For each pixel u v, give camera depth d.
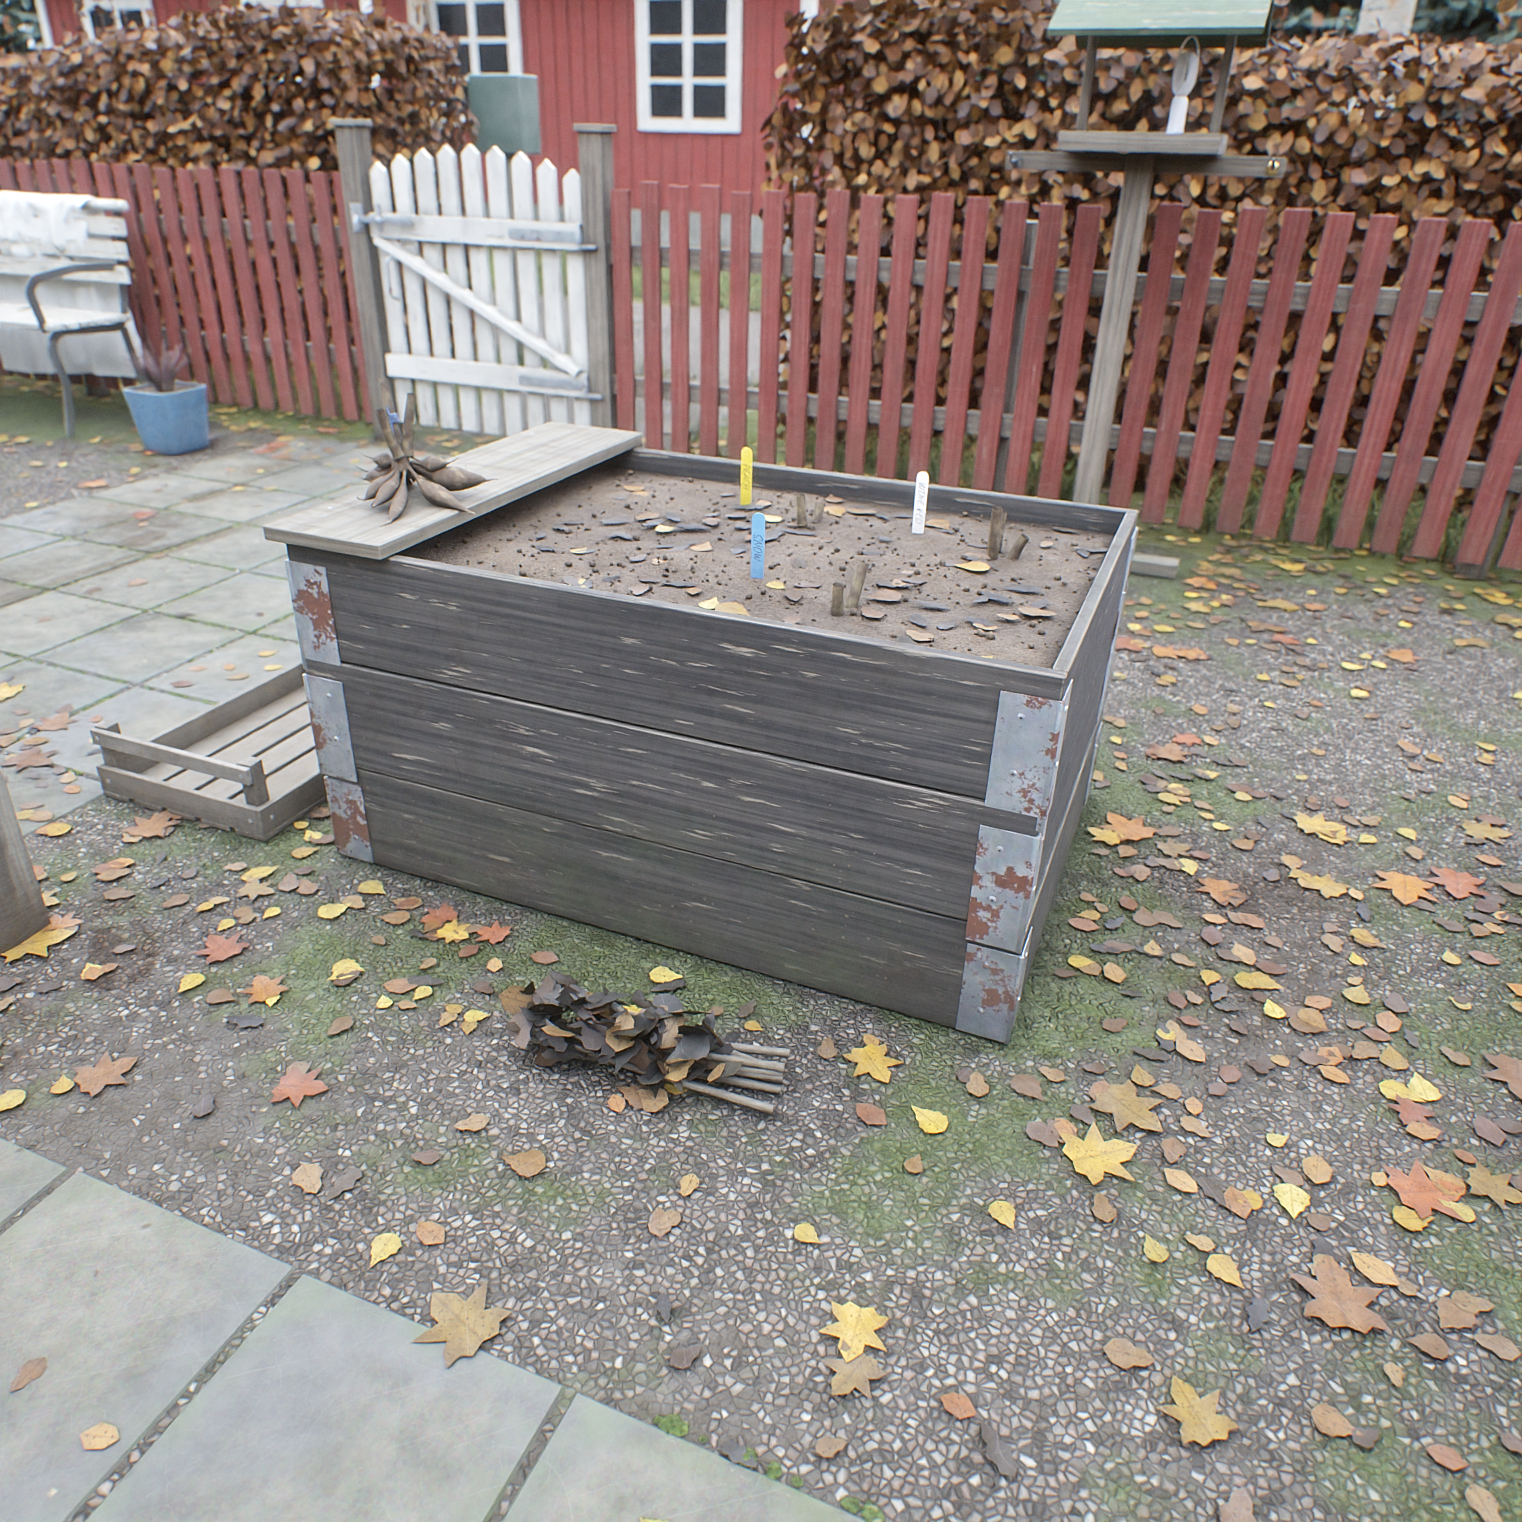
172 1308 1.268
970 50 4.050
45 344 5.264
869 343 3.915
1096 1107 1.556
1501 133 3.541
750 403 4.194
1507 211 3.775
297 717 2.523
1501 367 3.960
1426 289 3.249
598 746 1.721
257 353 4.940
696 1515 1.089
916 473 4.045
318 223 4.550
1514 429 3.310
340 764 1.956
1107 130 3.913
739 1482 1.116
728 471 2.302
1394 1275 1.335
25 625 2.975
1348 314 3.347
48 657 2.801
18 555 3.455
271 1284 1.297
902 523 2.104
